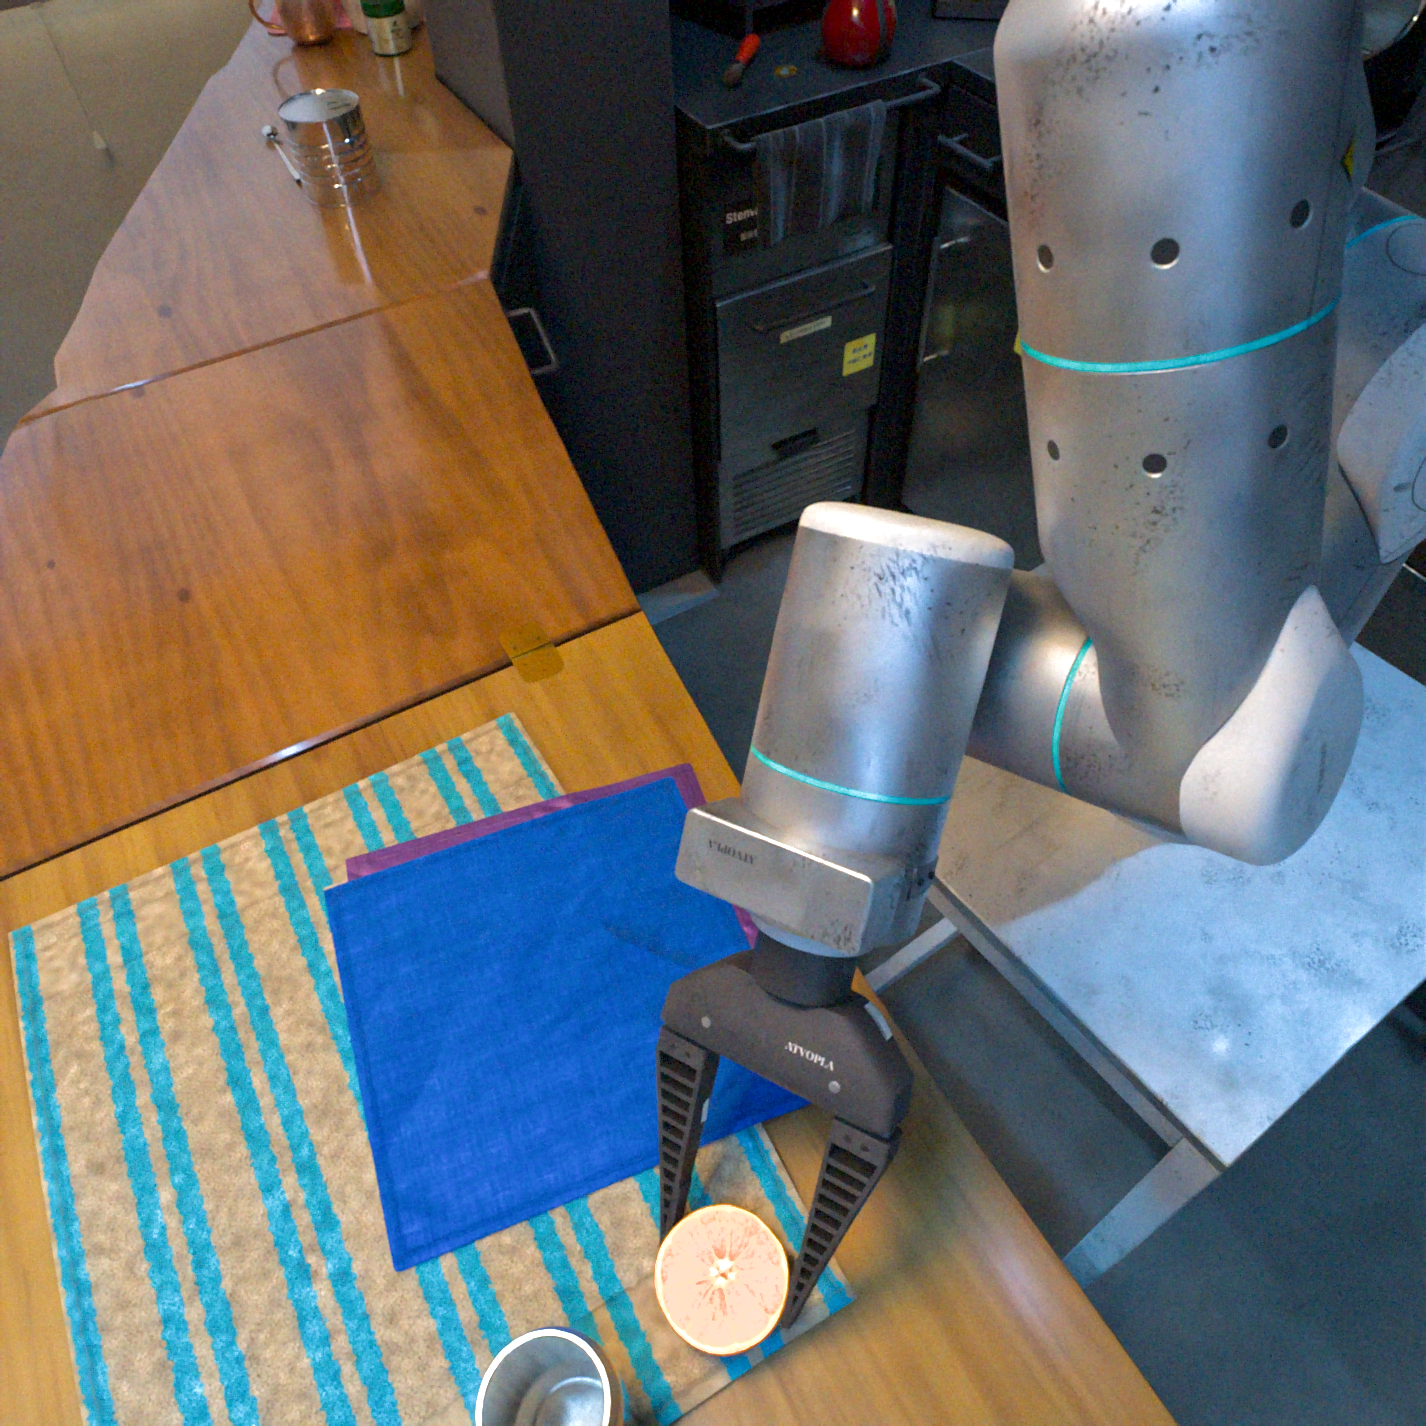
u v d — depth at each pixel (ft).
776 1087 2.150
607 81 4.970
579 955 2.340
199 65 7.266
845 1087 1.661
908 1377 1.841
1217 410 1.139
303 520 3.342
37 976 2.374
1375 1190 4.873
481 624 3.025
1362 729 2.838
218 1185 2.076
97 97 7.108
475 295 4.150
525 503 3.350
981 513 6.871
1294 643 1.324
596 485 6.612
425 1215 2.015
